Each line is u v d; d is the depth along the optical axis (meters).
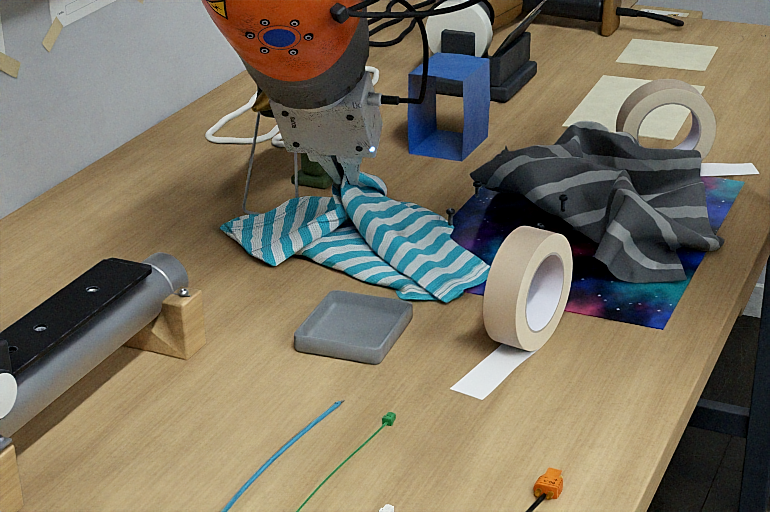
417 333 1.160
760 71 1.738
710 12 2.546
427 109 1.542
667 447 1.014
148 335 1.132
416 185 1.437
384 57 1.811
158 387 1.091
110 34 1.506
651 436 1.019
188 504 0.954
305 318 1.187
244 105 1.638
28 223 1.368
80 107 1.479
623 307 1.192
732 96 1.659
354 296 1.192
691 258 1.273
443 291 1.209
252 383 1.094
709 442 2.362
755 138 1.538
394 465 0.991
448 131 1.570
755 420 2.088
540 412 1.050
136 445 1.019
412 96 1.496
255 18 0.996
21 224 1.366
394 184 1.440
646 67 1.759
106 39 1.501
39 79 1.407
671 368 1.104
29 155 1.413
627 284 1.230
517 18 1.956
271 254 1.269
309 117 1.179
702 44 1.838
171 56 1.624
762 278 2.718
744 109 1.619
